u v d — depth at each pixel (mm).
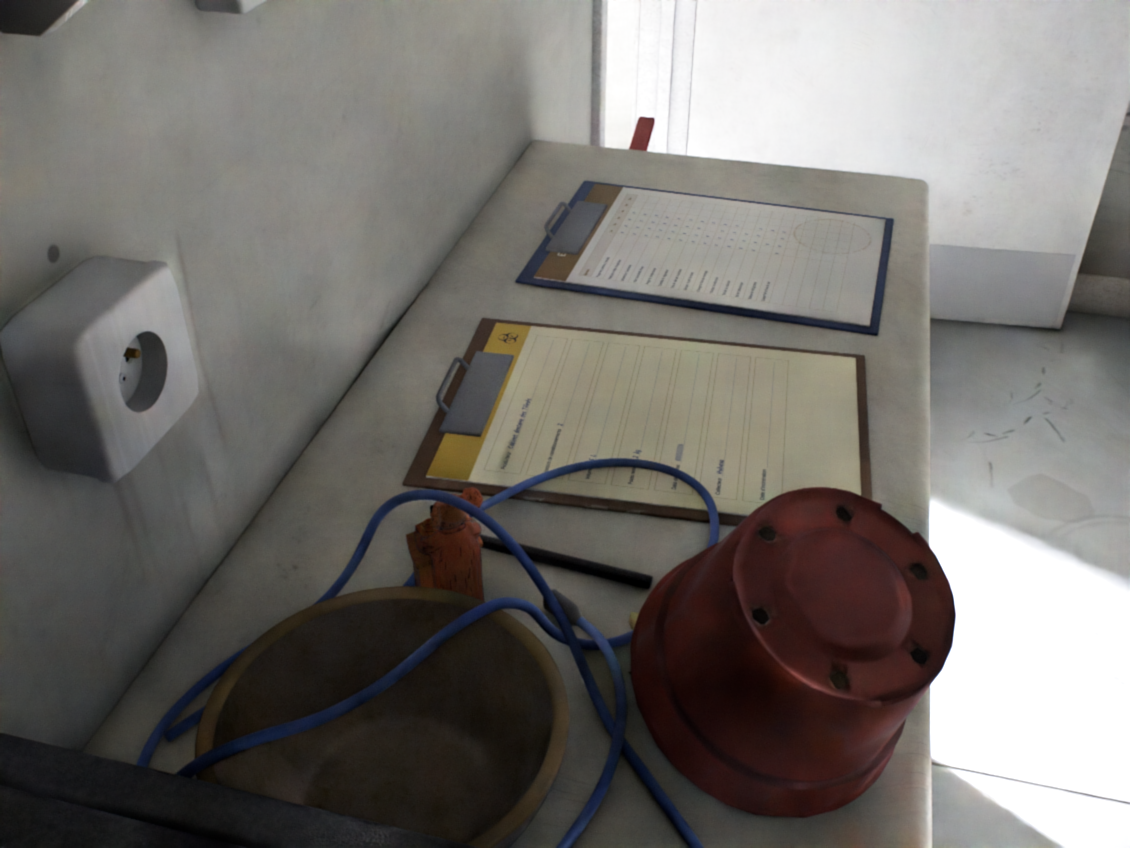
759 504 755
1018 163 2407
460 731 596
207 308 658
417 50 912
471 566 641
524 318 962
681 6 2385
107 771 279
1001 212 2476
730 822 563
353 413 849
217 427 690
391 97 875
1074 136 2354
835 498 548
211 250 653
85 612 586
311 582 702
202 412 670
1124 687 1758
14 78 479
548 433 821
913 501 764
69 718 586
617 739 590
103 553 594
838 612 508
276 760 565
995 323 2634
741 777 544
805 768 534
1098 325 2643
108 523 594
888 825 561
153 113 579
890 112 2391
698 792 577
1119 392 2417
